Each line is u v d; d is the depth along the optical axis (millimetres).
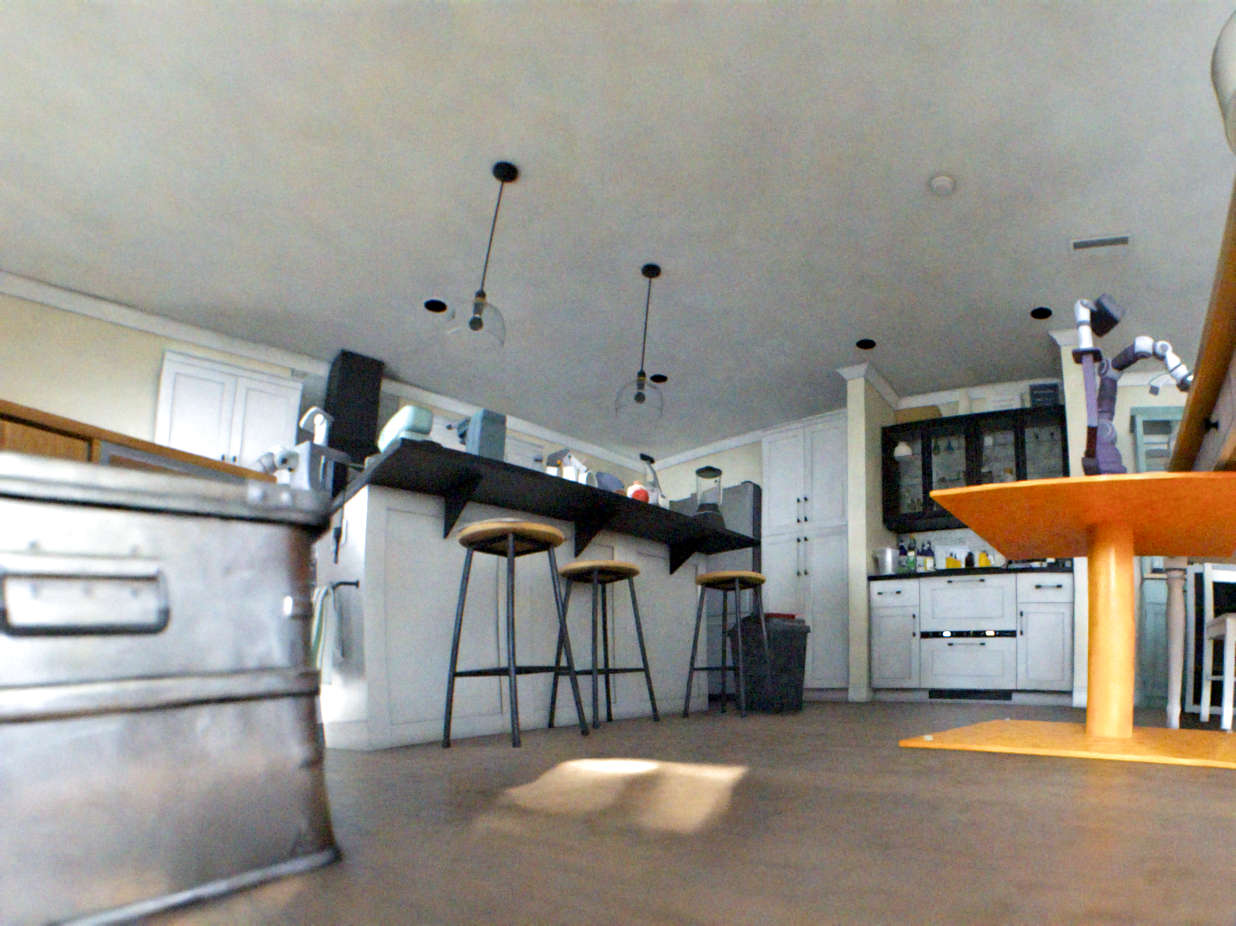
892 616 3958
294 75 754
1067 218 1946
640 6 890
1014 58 1120
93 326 1179
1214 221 1746
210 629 290
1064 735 1398
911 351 3393
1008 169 1680
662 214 1925
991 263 2378
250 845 335
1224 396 755
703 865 450
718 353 3334
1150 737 1377
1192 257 2040
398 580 1493
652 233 2050
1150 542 1428
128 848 240
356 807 653
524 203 1660
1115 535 1270
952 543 4257
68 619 192
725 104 1335
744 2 925
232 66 646
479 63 949
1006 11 945
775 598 4319
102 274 1048
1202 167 1450
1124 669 1331
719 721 2201
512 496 1715
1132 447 3551
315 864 390
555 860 454
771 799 709
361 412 2523
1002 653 3686
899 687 4022
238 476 1078
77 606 196
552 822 587
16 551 154
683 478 5205
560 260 2116
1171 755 1016
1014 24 988
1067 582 3417
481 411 1754
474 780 876
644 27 965
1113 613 1309
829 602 4138
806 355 3442
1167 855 453
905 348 3355
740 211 1973
